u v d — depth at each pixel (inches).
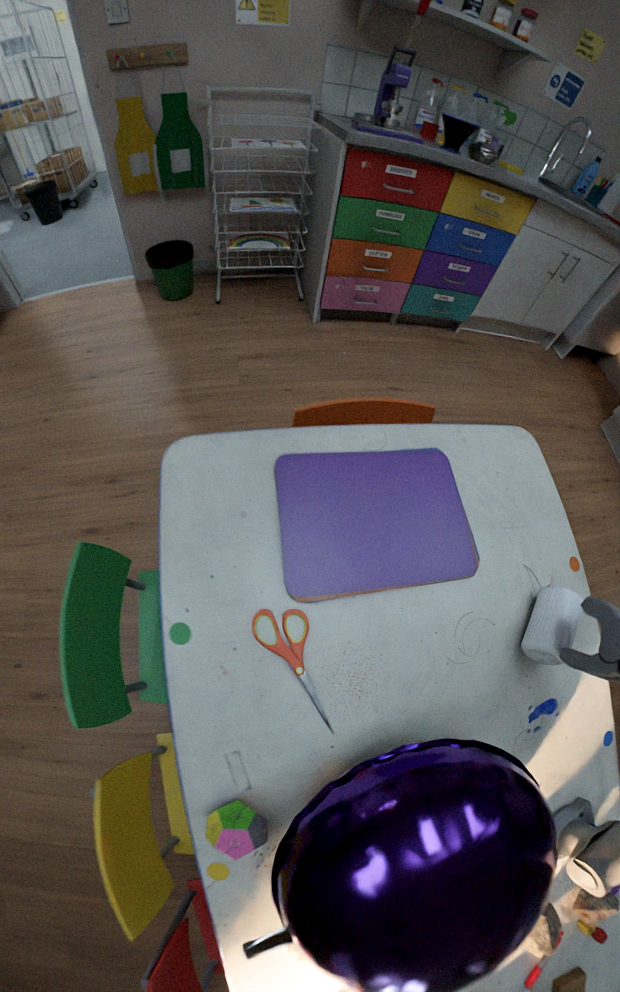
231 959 9.27
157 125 32.06
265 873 11.89
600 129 29.84
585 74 22.02
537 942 8.85
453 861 7.29
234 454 20.59
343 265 47.74
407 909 6.49
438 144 31.91
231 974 8.80
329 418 24.48
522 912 6.17
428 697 16.48
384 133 27.70
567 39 18.15
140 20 17.11
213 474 19.93
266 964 9.31
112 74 22.62
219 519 18.95
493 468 22.68
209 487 19.60
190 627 16.59
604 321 55.86
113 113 28.09
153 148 34.29
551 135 33.49
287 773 14.32
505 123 31.50
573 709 16.64
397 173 32.45
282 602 17.66
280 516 19.07
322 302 54.99
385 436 22.42
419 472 21.27
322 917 6.94
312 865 8.35
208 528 18.68
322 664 16.67
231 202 43.79
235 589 17.62
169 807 20.04
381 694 16.35
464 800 8.86
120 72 22.70
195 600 17.14
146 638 25.14
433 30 20.92
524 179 31.63
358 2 18.11
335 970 5.96
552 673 17.50
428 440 22.79
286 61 25.77
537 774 14.92
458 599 18.76
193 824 12.61
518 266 47.18
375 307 57.11
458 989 5.17
